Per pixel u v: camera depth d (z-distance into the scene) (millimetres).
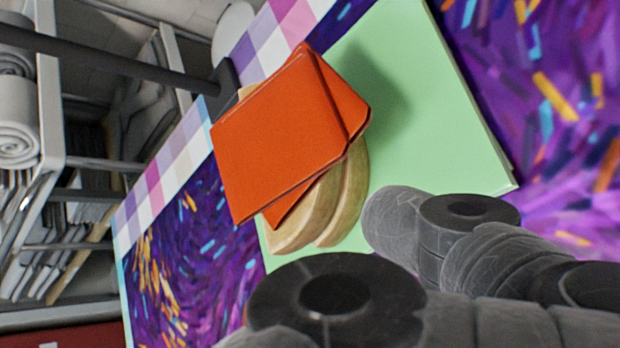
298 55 288
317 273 59
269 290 56
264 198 286
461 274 90
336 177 288
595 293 65
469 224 98
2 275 1792
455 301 51
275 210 289
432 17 297
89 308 2107
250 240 438
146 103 1220
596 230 223
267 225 304
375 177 307
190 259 521
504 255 85
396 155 296
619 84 223
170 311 543
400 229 113
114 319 2298
